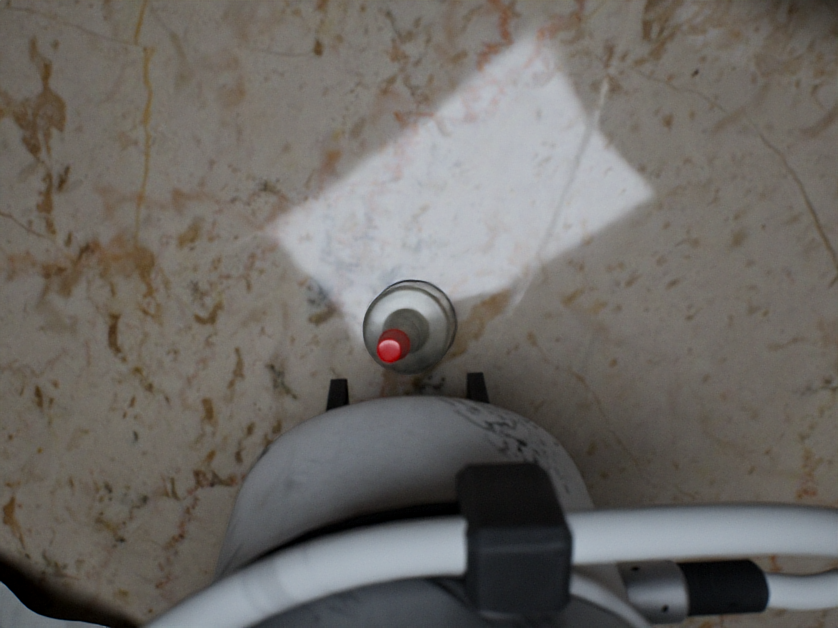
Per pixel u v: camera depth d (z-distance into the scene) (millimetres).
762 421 203
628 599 98
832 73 188
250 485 117
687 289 200
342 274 210
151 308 218
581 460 210
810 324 198
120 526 230
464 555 67
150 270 217
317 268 211
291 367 216
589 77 195
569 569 67
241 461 222
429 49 198
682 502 209
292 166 207
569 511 71
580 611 72
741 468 206
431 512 73
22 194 218
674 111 194
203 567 229
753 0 187
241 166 209
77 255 219
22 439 230
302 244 210
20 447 230
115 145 212
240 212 211
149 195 213
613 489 211
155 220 214
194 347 219
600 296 203
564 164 199
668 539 69
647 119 195
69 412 227
